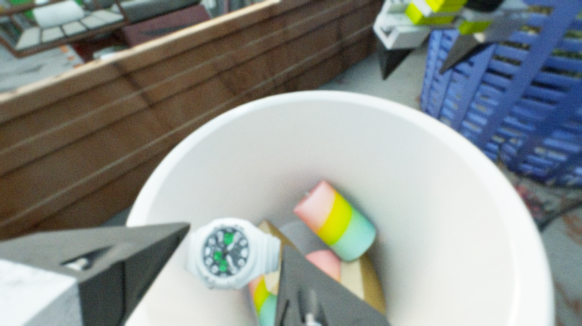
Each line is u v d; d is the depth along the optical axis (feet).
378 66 2.751
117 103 1.327
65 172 1.332
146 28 4.446
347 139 0.884
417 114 0.649
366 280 0.896
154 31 4.554
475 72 1.267
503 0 0.700
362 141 0.845
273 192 1.159
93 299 0.183
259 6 1.641
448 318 0.464
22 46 3.030
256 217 1.180
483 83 2.157
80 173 1.388
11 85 11.570
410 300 0.714
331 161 1.005
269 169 1.049
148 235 0.282
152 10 4.355
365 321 0.198
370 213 1.027
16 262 0.171
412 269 0.758
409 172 0.727
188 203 0.740
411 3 0.763
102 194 1.540
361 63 2.885
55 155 1.261
